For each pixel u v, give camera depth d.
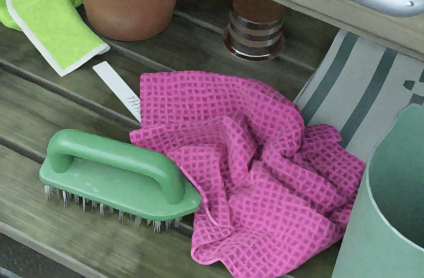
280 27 0.961
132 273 0.790
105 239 0.811
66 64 0.948
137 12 0.931
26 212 0.824
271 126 0.870
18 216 0.820
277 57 0.993
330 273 0.805
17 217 0.819
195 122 0.846
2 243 1.108
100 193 0.801
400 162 0.739
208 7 1.029
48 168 0.815
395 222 0.796
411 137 0.717
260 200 0.809
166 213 0.792
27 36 0.976
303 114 0.920
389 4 0.336
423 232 0.794
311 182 0.827
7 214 0.821
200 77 0.907
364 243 0.661
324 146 0.878
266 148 0.854
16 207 0.826
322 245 0.795
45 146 0.876
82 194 0.803
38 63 0.950
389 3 0.336
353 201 0.849
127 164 0.771
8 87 0.924
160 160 0.773
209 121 0.845
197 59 0.972
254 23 0.937
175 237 0.818
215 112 0.913
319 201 0.827
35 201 0.832
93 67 0.948
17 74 0.953
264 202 0.810
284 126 0.860
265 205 0.812
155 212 0.792
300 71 0.972
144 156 0.772
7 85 0.926
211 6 1.031
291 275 0.801
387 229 0.618
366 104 0.939
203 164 0.853
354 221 0.678
